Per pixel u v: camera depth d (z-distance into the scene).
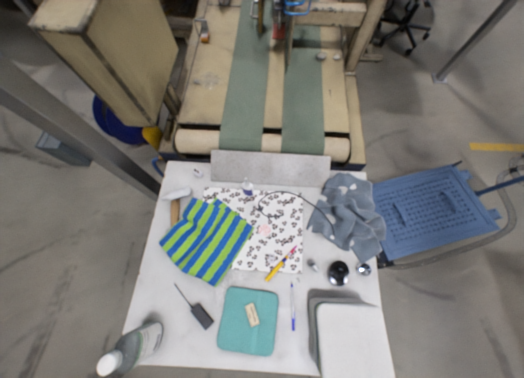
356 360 0.464
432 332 1.342
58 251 1.489
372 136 1.866
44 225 1.553
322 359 0.465
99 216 1.580
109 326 1.332
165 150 0.778
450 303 1.402
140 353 0.481
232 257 0.641
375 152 1.808
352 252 0.670
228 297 0.607
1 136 1.813
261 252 0.664
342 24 0.759
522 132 1.890
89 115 1.909
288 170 0.737
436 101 2.013
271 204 0.721
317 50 0.890
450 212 1.437
